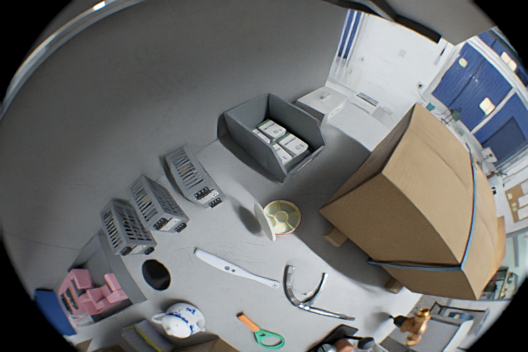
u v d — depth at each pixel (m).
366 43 1.043
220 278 0.268
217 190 0.314
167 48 0.155
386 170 0.130
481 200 0.109
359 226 0.227
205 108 0.333
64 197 0.140
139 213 0.226
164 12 0.088
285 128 0.465
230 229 0.328
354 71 1.473
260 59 0.307
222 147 0.438
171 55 0.172
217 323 0.203
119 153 0.235
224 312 0.223
